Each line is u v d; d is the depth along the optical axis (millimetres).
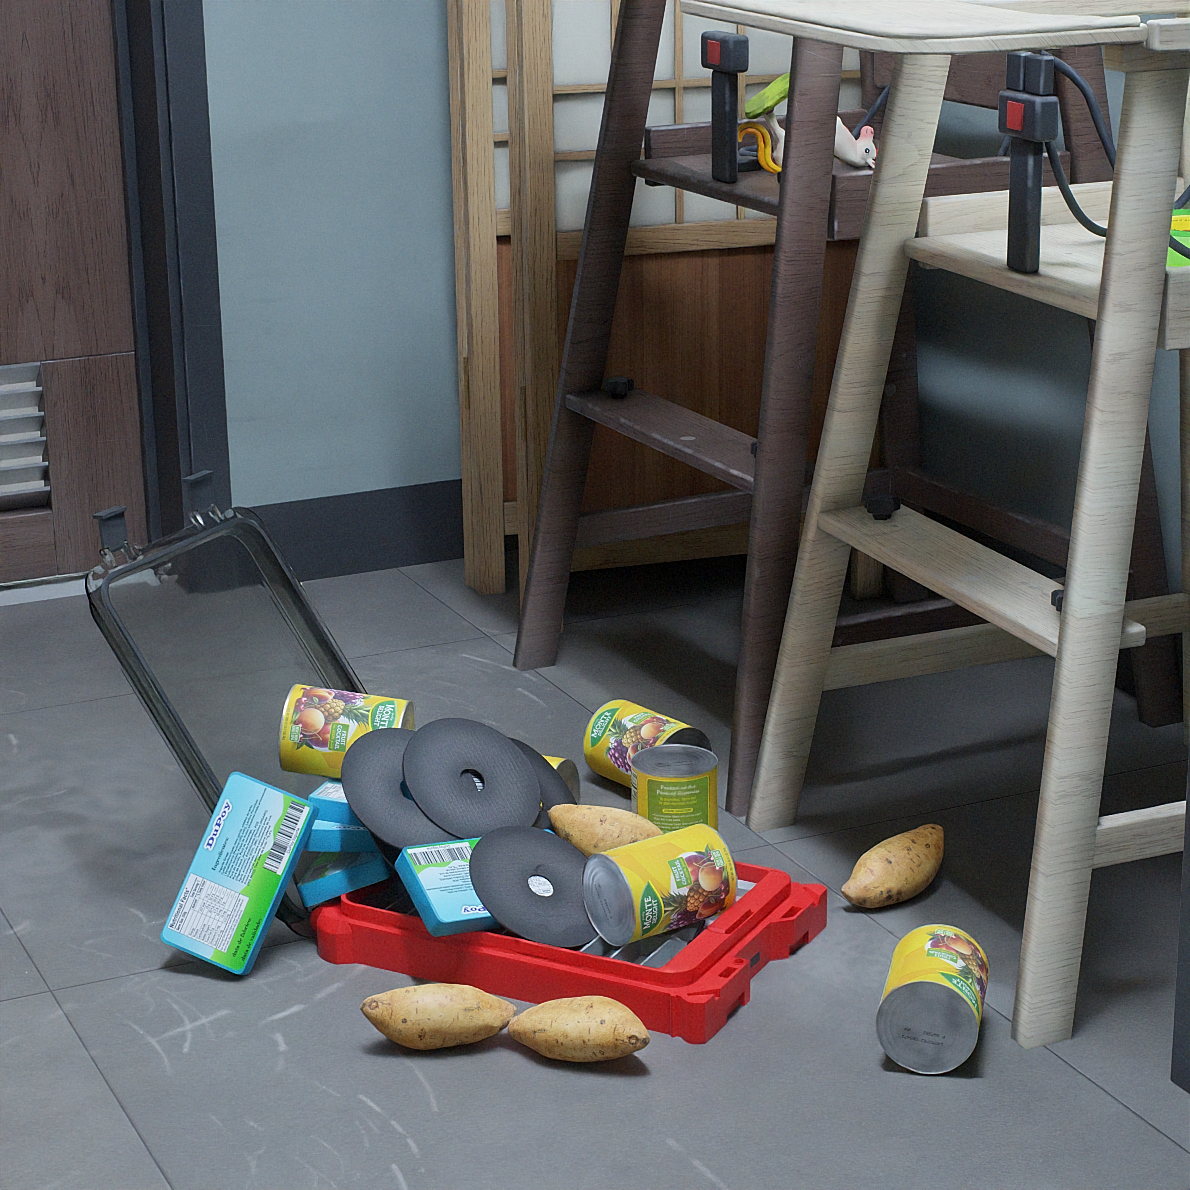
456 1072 2008
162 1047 2053
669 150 2719
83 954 2213
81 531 3175
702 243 2900
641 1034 1982
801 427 2427
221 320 3053
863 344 2291
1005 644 2475
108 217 3085
